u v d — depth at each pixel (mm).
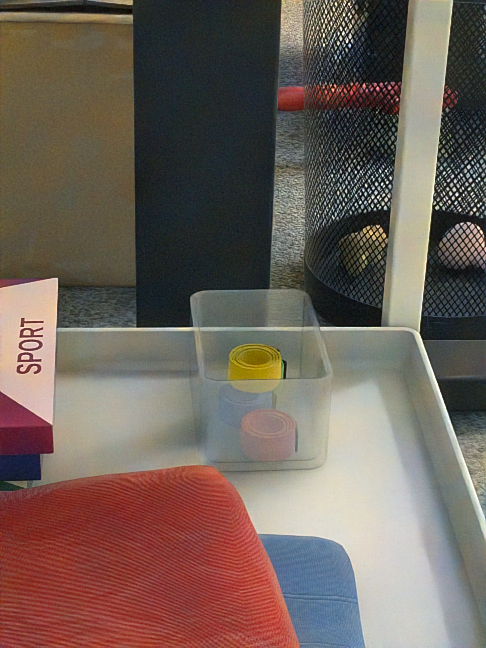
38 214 974
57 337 637
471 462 816
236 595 478
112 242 986
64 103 935
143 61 739
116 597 484
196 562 491
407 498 611
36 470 565
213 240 793
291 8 1691
